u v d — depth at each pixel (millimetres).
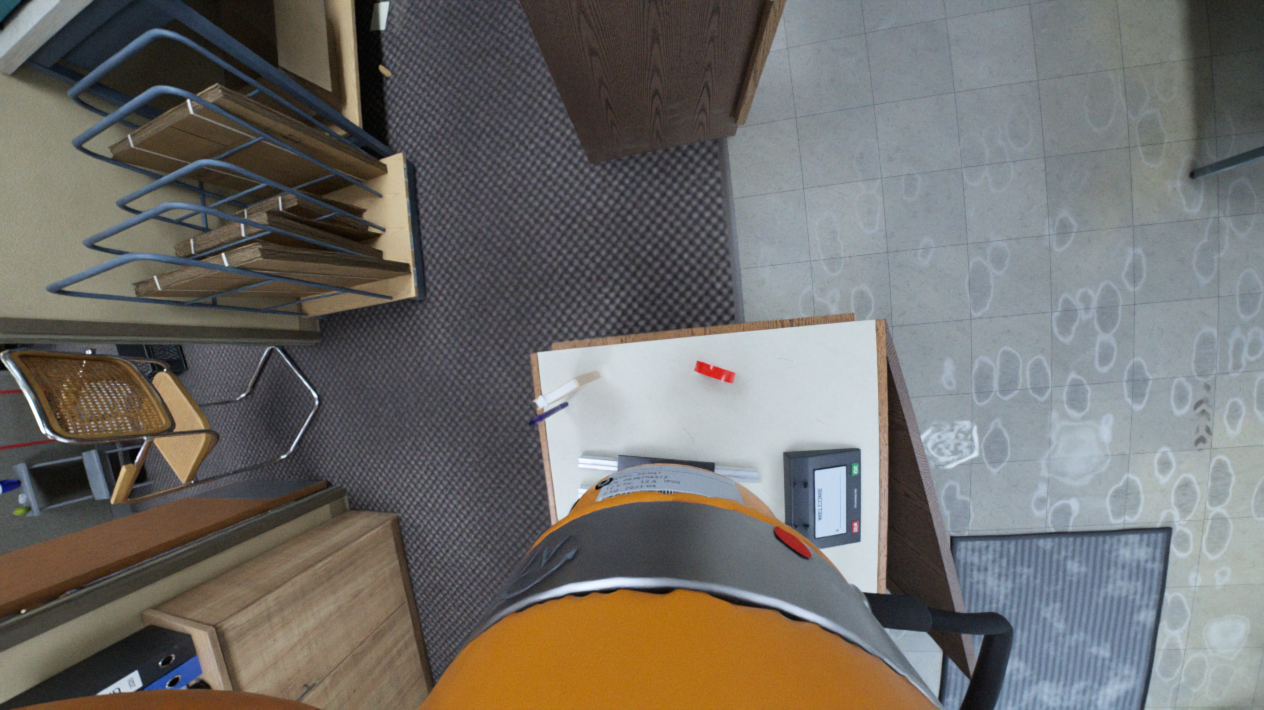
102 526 1287
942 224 1048
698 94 944
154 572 967
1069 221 965
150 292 943
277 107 1155
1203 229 882
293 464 1772
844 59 1060
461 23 1333
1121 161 916
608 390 561
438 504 1573
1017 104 964
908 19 1006
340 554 1288
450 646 1653
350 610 1294
